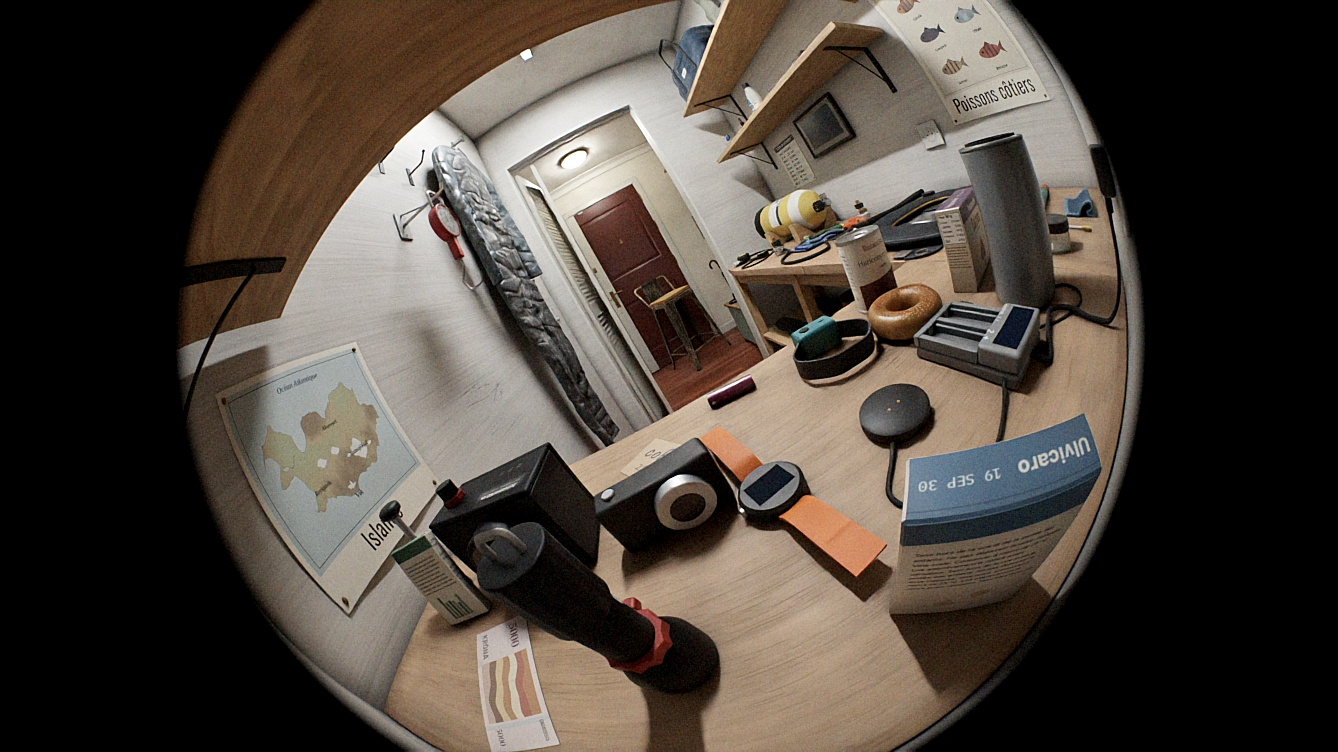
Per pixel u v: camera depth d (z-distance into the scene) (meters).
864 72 0.577
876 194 0.923
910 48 0.346
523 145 1.485
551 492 0.227
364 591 0.126
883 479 0.154
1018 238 0.123
